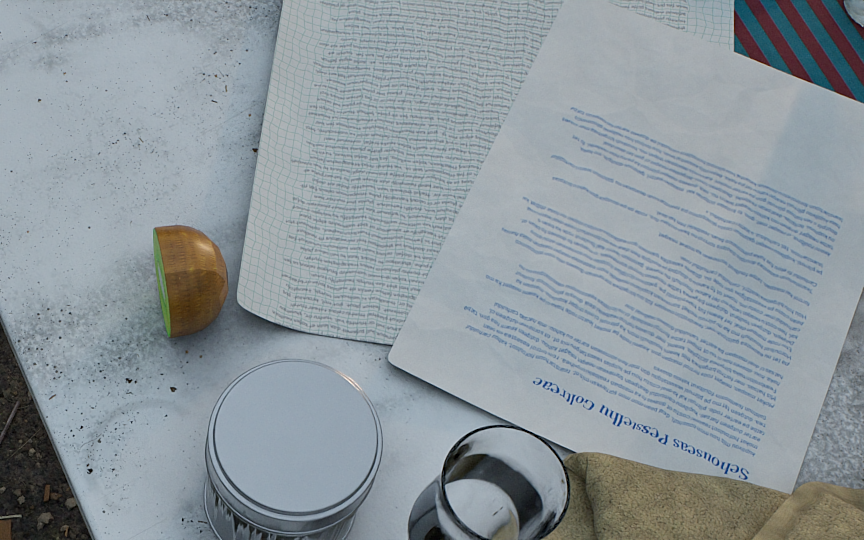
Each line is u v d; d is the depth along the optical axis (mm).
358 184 569
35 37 600
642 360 537
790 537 471
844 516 479
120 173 573
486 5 601
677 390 533
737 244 554
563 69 587
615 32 595
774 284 550
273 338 543
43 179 571
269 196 558
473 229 556
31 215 565
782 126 577
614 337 540
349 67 592
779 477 519
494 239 554
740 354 539
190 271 495
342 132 580
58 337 543
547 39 593
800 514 483
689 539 469
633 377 535
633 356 538
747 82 585
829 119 579
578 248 552
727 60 590
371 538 511
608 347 538
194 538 510
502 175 566
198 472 521
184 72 593
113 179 572
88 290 551
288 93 582
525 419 527
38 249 558
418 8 601
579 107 579
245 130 581
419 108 580
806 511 484
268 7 607
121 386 534
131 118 584
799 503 488
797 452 524
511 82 585
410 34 594
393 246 557
